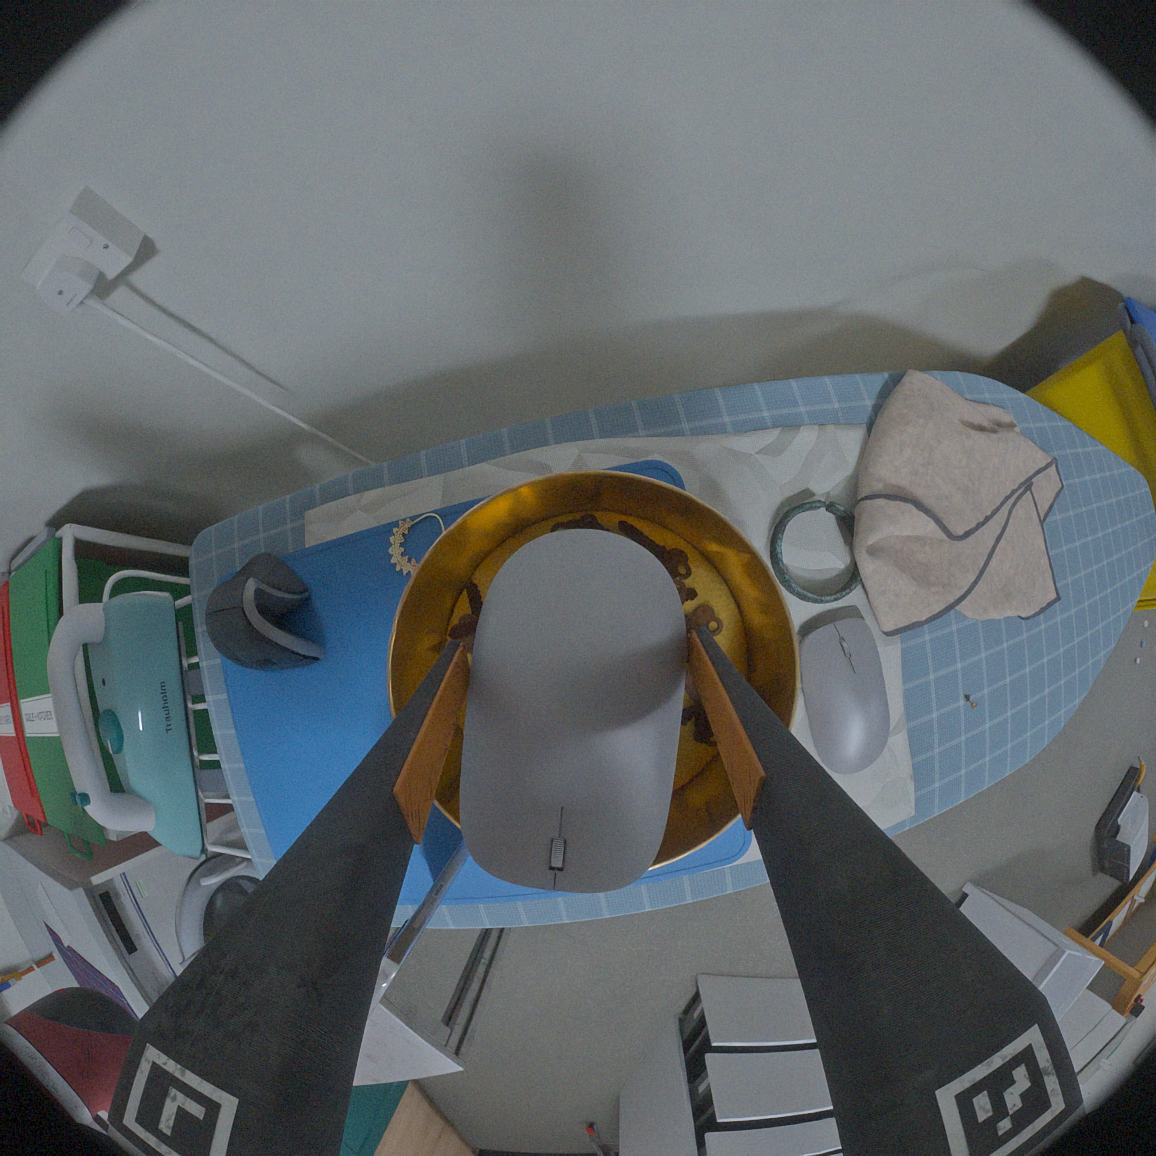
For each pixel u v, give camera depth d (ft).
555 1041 3.628
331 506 1.022
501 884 0.935
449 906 0.947
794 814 0.202
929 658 0.912
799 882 0.177
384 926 0.191
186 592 2.155
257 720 0.997
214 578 1.040
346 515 1.018
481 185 0.944
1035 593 0.879
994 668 0.894
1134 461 1.060
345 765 0.975
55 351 0.702
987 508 0.855
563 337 1.837
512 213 1.080
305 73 0.414
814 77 0.564
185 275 0.821
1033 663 0.881
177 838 0.943
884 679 0.916
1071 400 1.418
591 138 0.834
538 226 1.158
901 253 1.304
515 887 0.932
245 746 0.996
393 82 0.533
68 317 0.635
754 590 0.786
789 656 0.694
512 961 3.742
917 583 0.876
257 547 1.035
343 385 1.759
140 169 0.398
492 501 0.720
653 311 1.739
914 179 0.869
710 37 0.491
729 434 0.973
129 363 1.007
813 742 0.920
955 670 0.904
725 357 2.226
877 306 1.739
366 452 2.489
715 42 0.505
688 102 0.714
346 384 1.759
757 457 0.966
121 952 1.275
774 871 0.209
